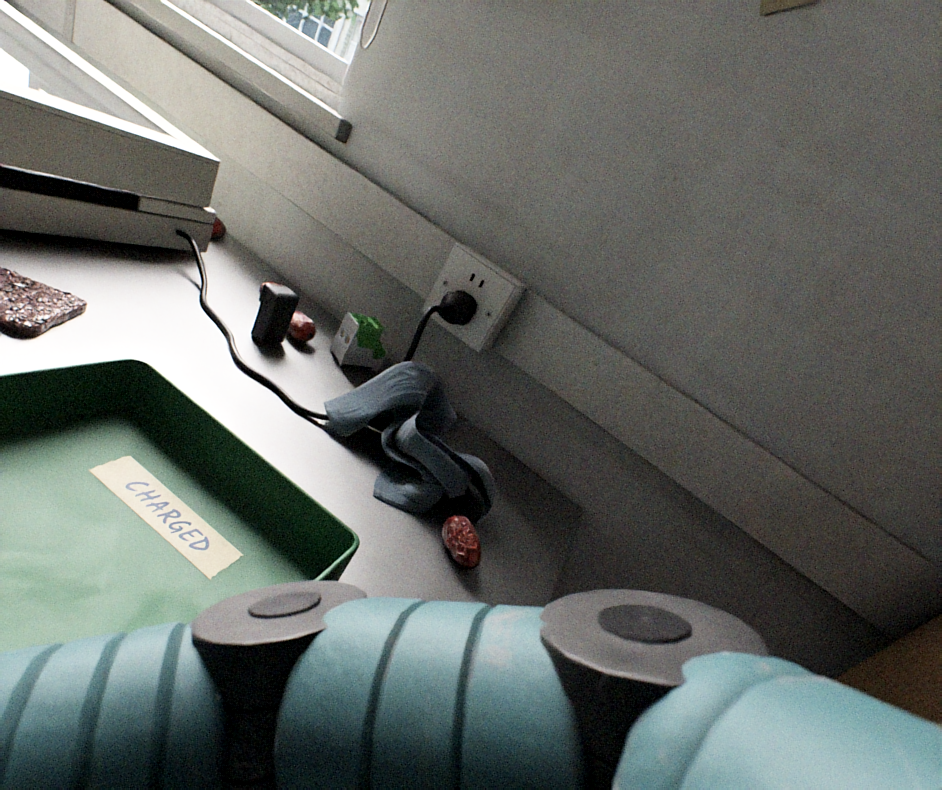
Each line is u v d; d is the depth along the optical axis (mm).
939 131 341
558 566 401
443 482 358
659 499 492
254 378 391
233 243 615
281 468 322
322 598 71
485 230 499
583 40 419
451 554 333
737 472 431
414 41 482
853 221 373
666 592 514
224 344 409
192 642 58
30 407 242
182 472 271
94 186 395
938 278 360
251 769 54
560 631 54
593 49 418
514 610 62
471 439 512
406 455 398
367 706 51
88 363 256
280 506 271
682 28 388
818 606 453
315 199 551
